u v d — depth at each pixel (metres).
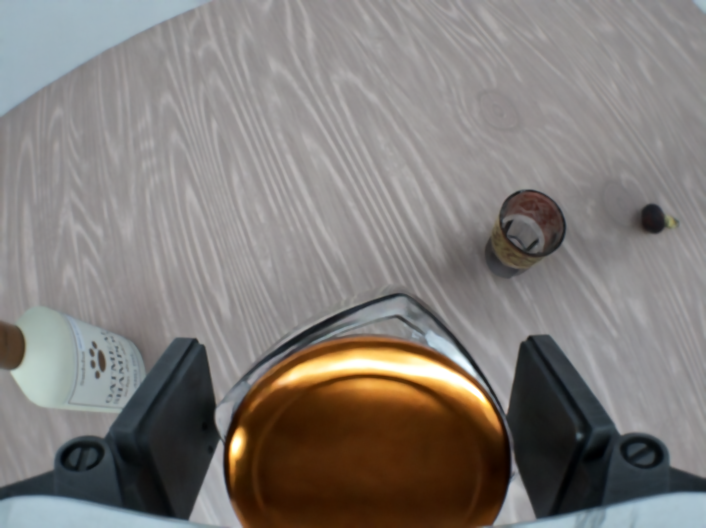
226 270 0.442
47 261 0.457
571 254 0.429
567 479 0.071
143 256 0.452
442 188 0.459
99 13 0.504
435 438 0.084
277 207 0.461
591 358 0.393
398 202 0.456
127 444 0.069
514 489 0.358
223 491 0.371
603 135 0.474
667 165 0.459
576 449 0.068
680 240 0.426
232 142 0.491
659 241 0.427
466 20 0.543
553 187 0.454
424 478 0.083
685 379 0.374
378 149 0.477
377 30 0.540
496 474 0.081
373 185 0.463
